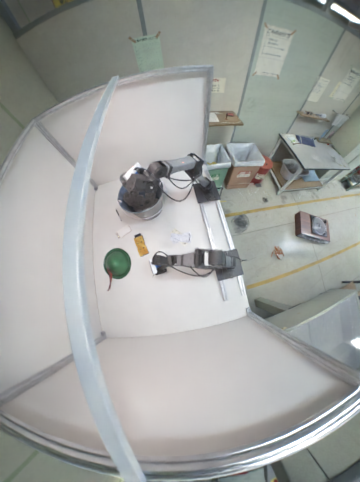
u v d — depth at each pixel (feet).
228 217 6.309
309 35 1.265
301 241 5.800
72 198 0.671
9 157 1.129
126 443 0.293
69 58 1.500
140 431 0.533
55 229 2.150
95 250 3.312
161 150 3.357
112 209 3.643
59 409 0.591
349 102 2.793
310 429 0.275
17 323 1.014
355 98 2.538
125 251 3.240
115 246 3.323
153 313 2.832
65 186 2.543
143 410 0.750
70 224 0.621
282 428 0.384
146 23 1.318
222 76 2.734
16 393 0.552
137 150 3.162
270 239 5.916
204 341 2.061
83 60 1.671
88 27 1.076
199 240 3.286
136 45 1.724
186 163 1.977
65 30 0.948
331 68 1.889
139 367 1.485
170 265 2.524
